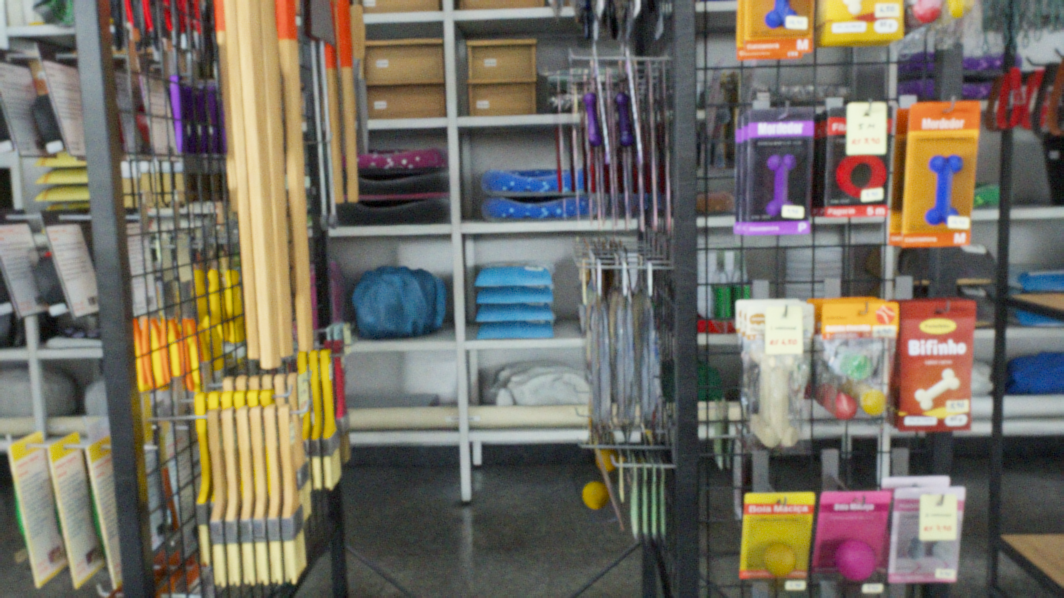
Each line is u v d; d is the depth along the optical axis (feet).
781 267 10.710
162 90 4.256
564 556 8.327
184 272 4.593
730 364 10.868
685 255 4.338
